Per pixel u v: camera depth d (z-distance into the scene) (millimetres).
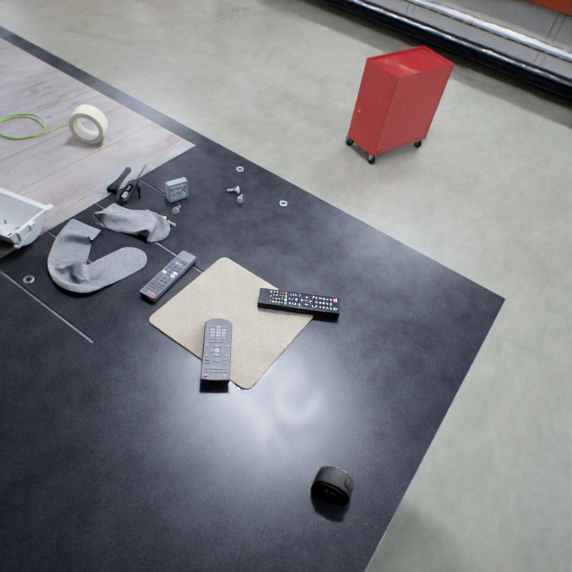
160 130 1621
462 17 4128
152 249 1265
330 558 845
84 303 1126
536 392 2250
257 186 1496
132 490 874
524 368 2332
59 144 1499
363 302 1243
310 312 1178
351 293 1257
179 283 1203
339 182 3114
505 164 3528
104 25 4134
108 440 927
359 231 1422
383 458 977
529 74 4390
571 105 4333
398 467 968
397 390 1085
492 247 2893
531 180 3434
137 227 1295
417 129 3315
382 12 4729
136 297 1157
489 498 1893
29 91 1669
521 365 2342
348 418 1024
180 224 1341
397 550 1725
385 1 4824
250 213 1410
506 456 2019
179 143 1587
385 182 3182
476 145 3651
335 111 3702
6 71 1733
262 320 1157
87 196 1362
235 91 3698
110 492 867
